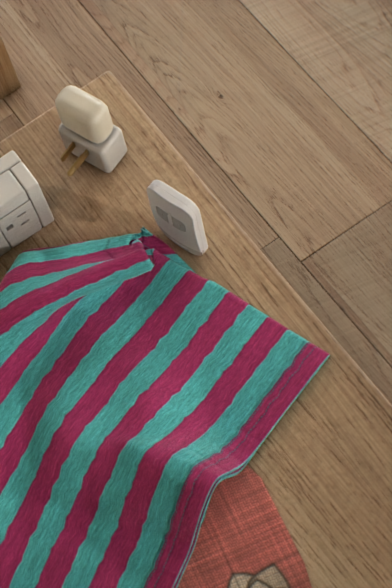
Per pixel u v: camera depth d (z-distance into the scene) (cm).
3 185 95.7
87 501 89.6
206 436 90.1
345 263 187.1
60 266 95.3
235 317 93.9
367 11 203.3
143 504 87.8
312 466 89.1
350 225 189.3
